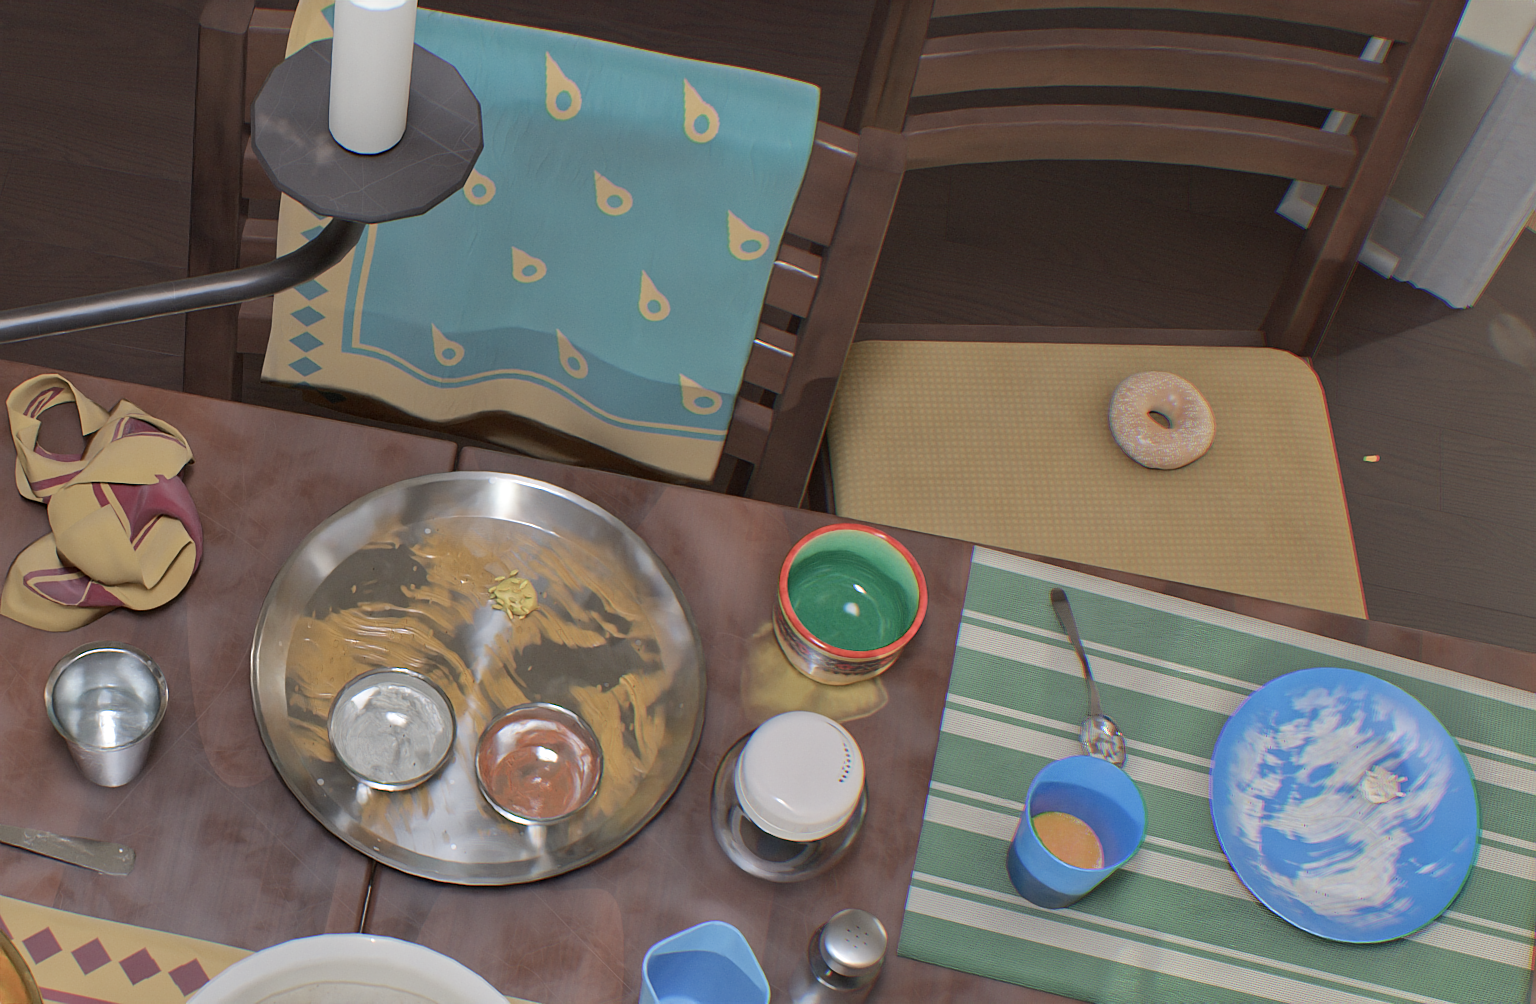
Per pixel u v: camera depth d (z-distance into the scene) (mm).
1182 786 1752
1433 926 1707
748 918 1714
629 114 1736
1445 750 1743
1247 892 1719
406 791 1749
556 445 2175
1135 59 2033
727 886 1724
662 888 1723
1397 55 1998
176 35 2957
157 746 1764
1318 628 1805
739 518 1840
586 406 1993
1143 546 2158
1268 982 1691
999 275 2831
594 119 1743
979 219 2862
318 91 860
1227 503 2177
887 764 1761
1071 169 2893
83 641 1796
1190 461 2182
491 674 1785
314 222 1899
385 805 1744
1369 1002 1684
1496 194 2661
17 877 1724
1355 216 2133
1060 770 1675
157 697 1698
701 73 1737
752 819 1657
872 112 2047
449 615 1804
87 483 1785
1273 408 2218
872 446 2199
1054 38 2025
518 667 1787
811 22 2975
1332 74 2023
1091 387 2225
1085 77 2049
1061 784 1692
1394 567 2681
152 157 2885
